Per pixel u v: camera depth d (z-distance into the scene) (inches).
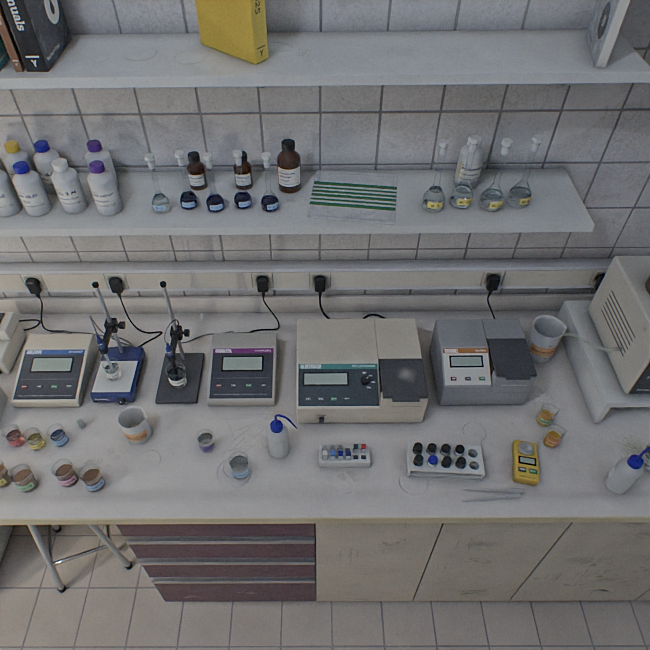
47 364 68.93
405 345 66.85
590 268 70.36
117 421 66.58
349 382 64.48
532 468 60.75
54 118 57.56
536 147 52.83
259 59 47.04
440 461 61.04
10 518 58.94
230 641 83.29
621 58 47.15
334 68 46.44
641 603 86.22
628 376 62.01
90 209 57.71
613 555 69.65
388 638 83.37
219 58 47.88
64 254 70.94
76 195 55.94
